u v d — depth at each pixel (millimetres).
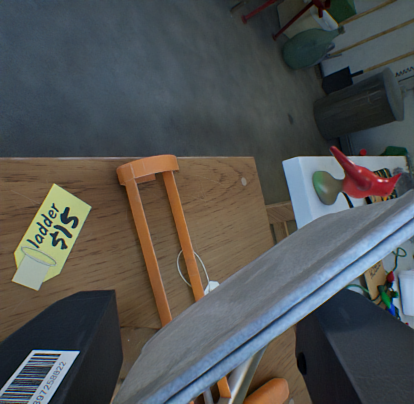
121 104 1291
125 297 289
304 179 628
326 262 81
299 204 636
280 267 108
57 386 63
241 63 2085
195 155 1572
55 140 1058
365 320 80
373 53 3057
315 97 3019
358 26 3108
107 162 301
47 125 1048
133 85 1357
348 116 2733
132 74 1365
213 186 412
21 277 229
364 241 78
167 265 332
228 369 74
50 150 1039
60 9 1164
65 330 79
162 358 101
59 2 1167
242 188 461
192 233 368
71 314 85
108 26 1316
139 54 1417
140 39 1439
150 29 1501
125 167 278
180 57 1628
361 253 77
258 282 108
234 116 1902
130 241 304
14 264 228
